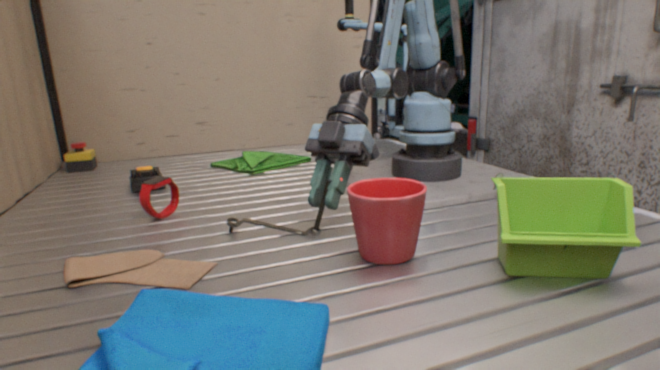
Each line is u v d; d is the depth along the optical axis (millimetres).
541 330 400
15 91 983
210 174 1114
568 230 529
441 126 892
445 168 888
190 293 444
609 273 486
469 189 827
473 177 918
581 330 397
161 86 1351
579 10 1494
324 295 482
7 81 937
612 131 1439
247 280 521
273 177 1052
